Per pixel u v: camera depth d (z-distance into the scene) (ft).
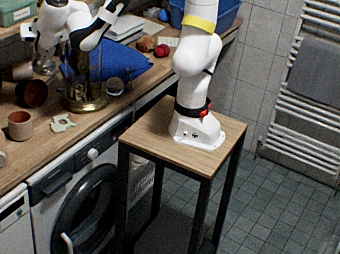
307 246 8.389
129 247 7.331
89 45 4.952
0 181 4.764
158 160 5.561
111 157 6.463
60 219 5.790
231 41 9.339
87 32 4.850
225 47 9.477
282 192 9.494
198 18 4.872
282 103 9.097
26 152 5.172
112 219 6.973
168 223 7.384
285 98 9.008
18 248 5.343
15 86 6.235
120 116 6.227
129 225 8.344
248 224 8.673
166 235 7.180
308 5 8.261
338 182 9.655
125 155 5.786
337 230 8.791
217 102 10.237
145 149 5.563
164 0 8.956
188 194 9.154
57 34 5.058
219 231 7.350
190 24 4.885
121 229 6.594
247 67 9.503
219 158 5.559
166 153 5.529
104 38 7.272
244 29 9.137
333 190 9.713
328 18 8.185
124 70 6.785
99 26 4.848
